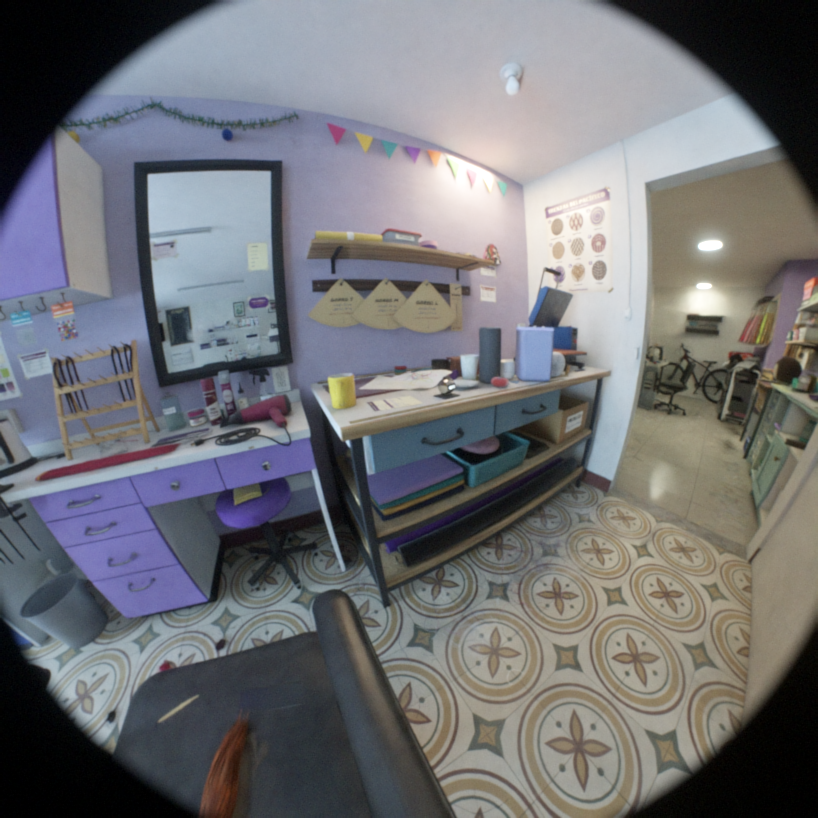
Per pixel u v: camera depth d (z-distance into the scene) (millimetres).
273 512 842
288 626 776
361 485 679
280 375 1076
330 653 242
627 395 1261
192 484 653
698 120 479
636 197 870
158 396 831
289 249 954
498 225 1457
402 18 376
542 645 663
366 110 789
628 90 507
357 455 649
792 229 849
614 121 685
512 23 370
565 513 1352
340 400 675
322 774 178
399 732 157
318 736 227
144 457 566
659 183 767
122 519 536
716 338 2996
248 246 849
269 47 407
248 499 834
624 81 475
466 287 1452
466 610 862
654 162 716
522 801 261
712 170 552
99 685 364
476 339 1620
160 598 638
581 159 1024
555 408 1034
